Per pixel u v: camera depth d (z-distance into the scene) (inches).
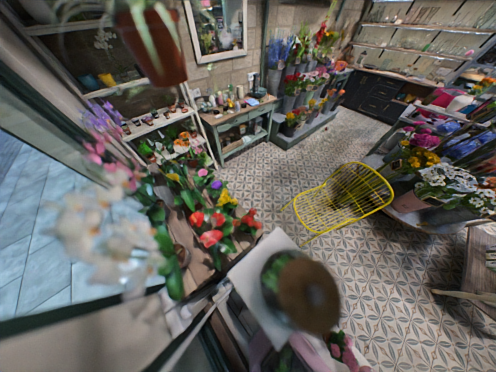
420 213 48.14
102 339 9.13
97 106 19.78
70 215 7.60
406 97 92.96
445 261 47.44
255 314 14.48
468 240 44.31
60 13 25.52
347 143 92.69
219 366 21.94
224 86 63.04
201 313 26.95
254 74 61.54
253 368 18.82
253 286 16.13
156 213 21.64
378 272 46.66
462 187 39.72
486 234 45.08
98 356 8.32
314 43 65.40
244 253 45.82
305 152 87.33
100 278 7.46
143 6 10.75
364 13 90.42
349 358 19.74
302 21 61.45
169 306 16.63
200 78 53.81
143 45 10.63
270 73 65.96
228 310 29.73
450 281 43.61
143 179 27.67
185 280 20.26
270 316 14.34
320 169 78.20
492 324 36.37
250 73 65.69
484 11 59.24
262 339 23.18
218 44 48.86
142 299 14.70
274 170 78.40
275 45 59.93
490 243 43.16
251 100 63.45
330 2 67.32
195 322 23.17
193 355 24.26
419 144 49.62
